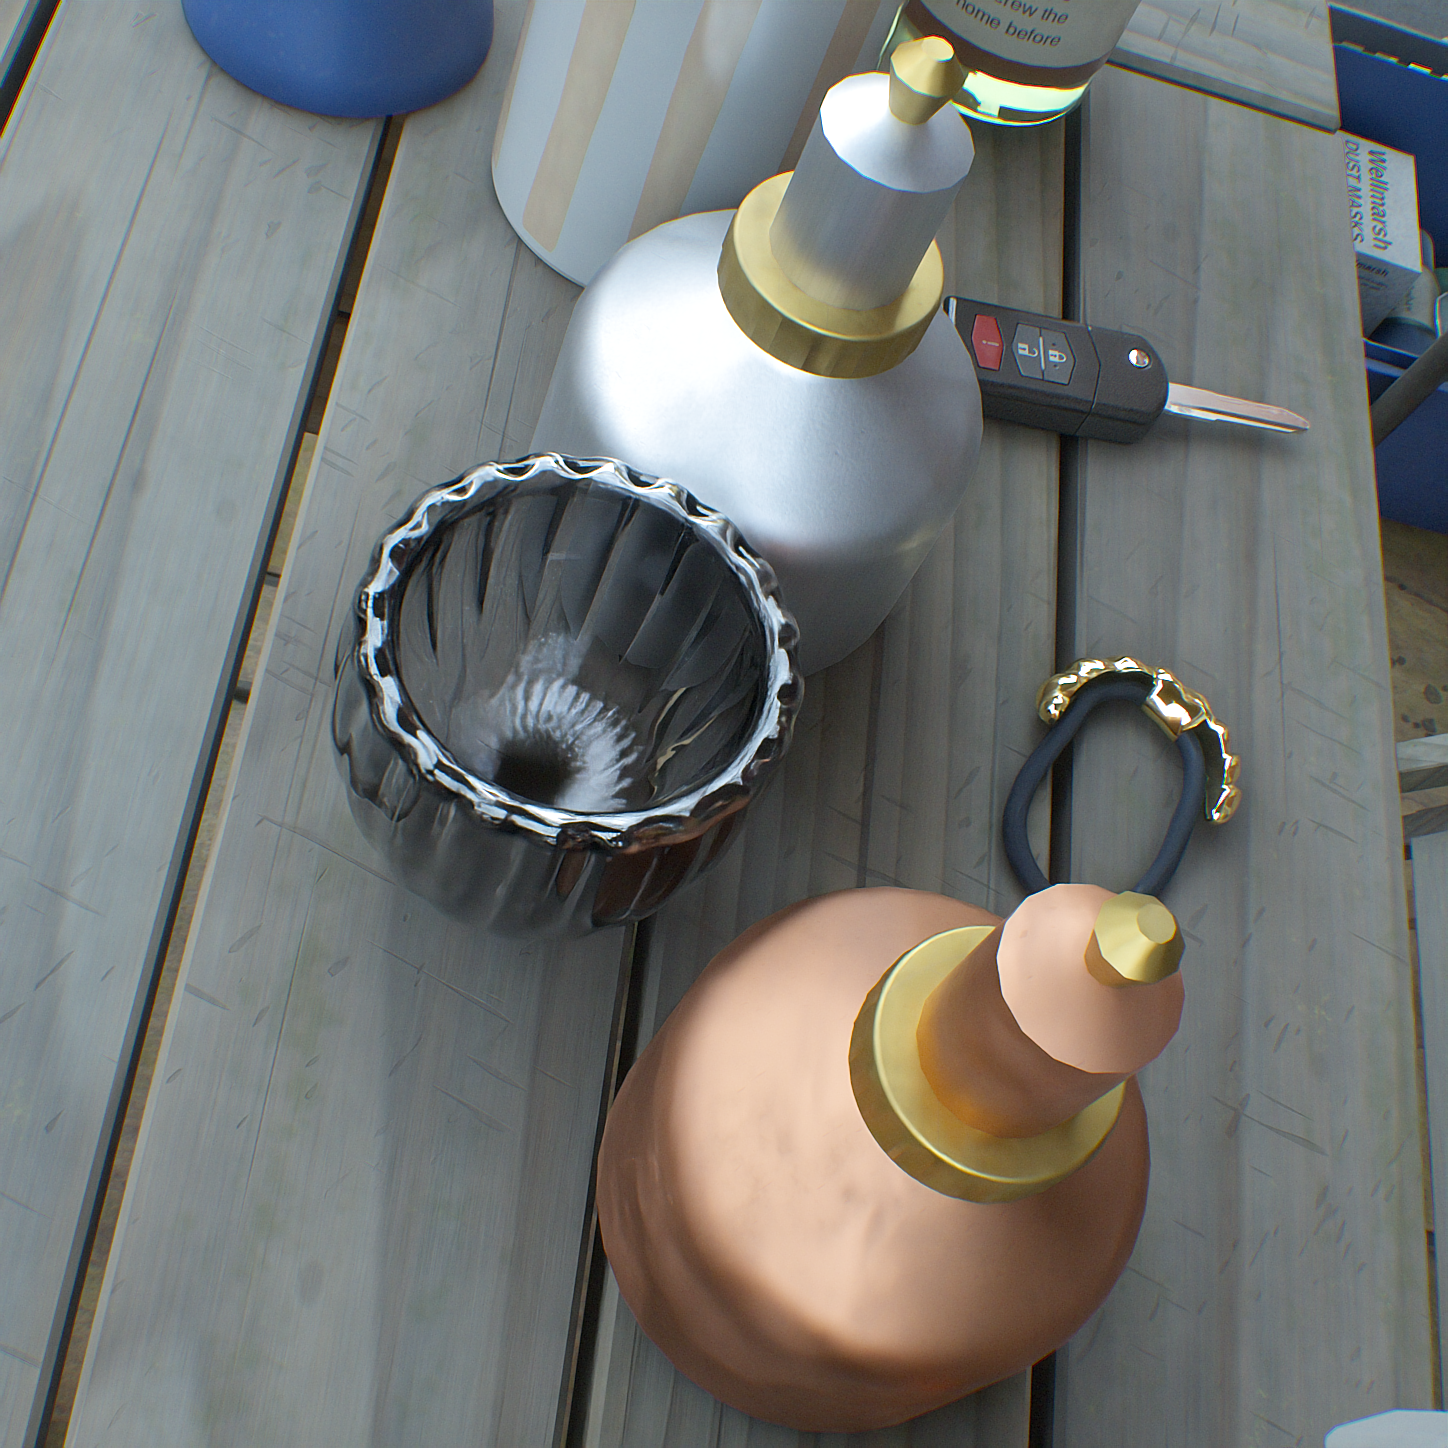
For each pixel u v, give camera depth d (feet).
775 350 1.269
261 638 4.137
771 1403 1.182
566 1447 1.280
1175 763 1.567
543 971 1.348
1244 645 1.643
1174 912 1.501
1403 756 3.974
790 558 1.323
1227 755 1.540
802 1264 1.065
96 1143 1.217
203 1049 1.262
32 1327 1.156
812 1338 1.070
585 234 1.581
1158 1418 1.309
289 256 1.577
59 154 1.566
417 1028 1.306
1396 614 4.998
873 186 1.159
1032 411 1.670
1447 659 4.973
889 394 1.324
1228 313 1.826
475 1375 1.211
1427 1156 4.276
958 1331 1.072
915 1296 1.064
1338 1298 1.385
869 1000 1.067
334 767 1.379
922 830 1.480
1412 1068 1.491
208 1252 1.204
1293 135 1.977
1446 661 4.969
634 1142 1.171
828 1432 1.252
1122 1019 0.919
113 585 1.400
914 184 1.159
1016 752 1.535
